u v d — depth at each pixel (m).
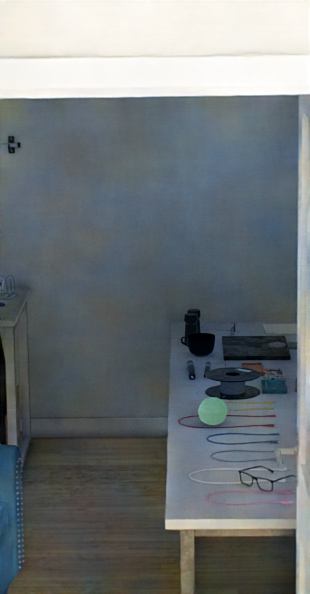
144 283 7.586
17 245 7.563
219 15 2.986
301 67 2.989
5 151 7.470
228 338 6.400
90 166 7.474
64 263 7.576
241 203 7.493
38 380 7.701
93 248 7.557
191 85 3.001
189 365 5.948
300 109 3.921
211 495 4.552
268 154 7.441
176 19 2.989
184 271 7.569
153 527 6.478
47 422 7.735
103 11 2.990
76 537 6.379
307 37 2.990
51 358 7.676
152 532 6.421
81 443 7.643
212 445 5.029
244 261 7.551
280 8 2.980
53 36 3.002
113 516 6.616
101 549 6.243
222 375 5.622
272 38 2.992
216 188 7.481
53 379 7.698
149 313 7.617
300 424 4.035
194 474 4.743
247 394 5.607
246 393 5.620
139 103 7.406
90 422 7.730
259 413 5.381
